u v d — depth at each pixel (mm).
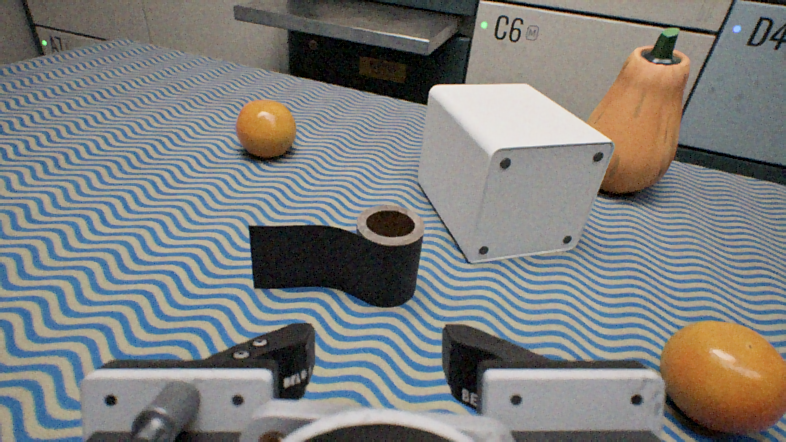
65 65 823
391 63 1196
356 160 620
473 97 486
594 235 520
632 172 550
